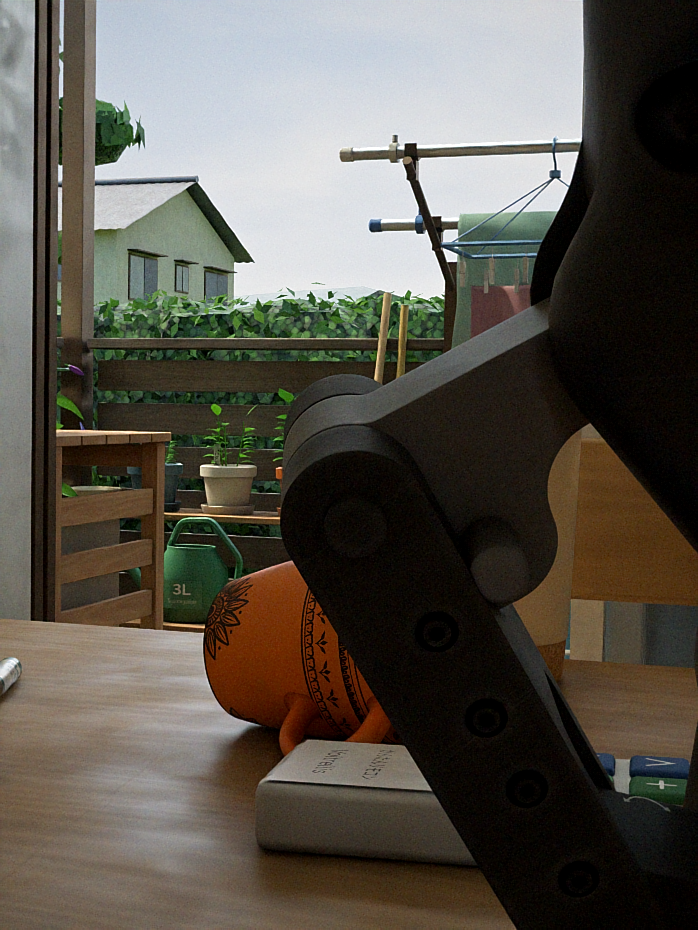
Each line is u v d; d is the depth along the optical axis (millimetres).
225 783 494
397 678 119
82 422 4462
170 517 4109
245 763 522
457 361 123
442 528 115
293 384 4304
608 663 738
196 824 445
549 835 124
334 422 121
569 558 674
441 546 116
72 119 4425
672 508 120
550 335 117
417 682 119
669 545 832
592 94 116
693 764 149
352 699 521
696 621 1986
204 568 3876
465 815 124
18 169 2369
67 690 647
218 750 540
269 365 4326
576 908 127
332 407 125
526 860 125
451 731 121
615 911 127
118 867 403
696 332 112
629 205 110
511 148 3535
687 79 107
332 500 114
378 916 368
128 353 6802
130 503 2925
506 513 123
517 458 121
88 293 4474
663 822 142
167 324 6745
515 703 120
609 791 145
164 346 4356
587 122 119
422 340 4100
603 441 852
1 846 420
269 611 544
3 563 2362
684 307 111
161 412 4445
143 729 573
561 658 679
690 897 133
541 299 126
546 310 123
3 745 542
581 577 847
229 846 424
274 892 385
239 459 4368
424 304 6505
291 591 543
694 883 132
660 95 108
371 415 122
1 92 2314
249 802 471
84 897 378
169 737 560
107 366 4497
